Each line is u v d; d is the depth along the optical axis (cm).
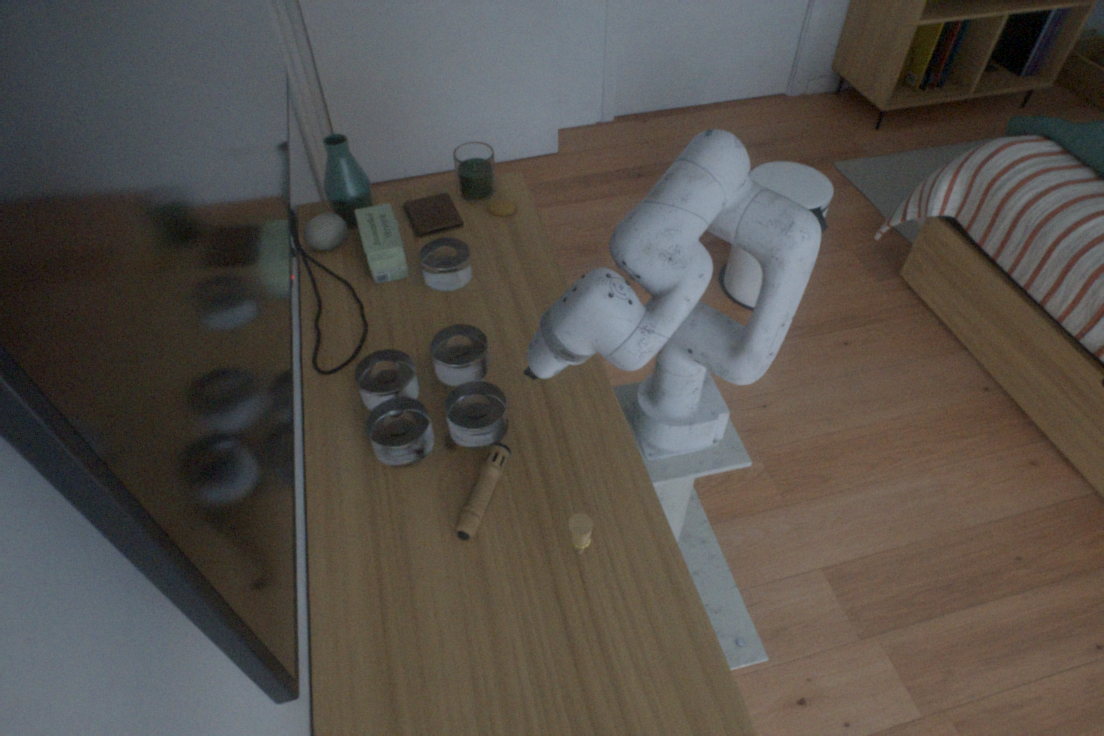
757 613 166.8
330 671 78.8
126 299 32.5
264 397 54.2
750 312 237.0
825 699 153.8
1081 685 155.7
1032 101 336.7
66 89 30.6
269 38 96.2
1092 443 184.7
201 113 52.5
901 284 246.7
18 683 31.0
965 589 170.8
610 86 310.4
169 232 40.2
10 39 26.7
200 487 37.0
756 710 152.3
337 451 99.1
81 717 35.1
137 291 33.9
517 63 269.3
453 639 81.2
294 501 57.3
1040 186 188.8
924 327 232.2
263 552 45.8
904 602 168.7
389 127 272.5
